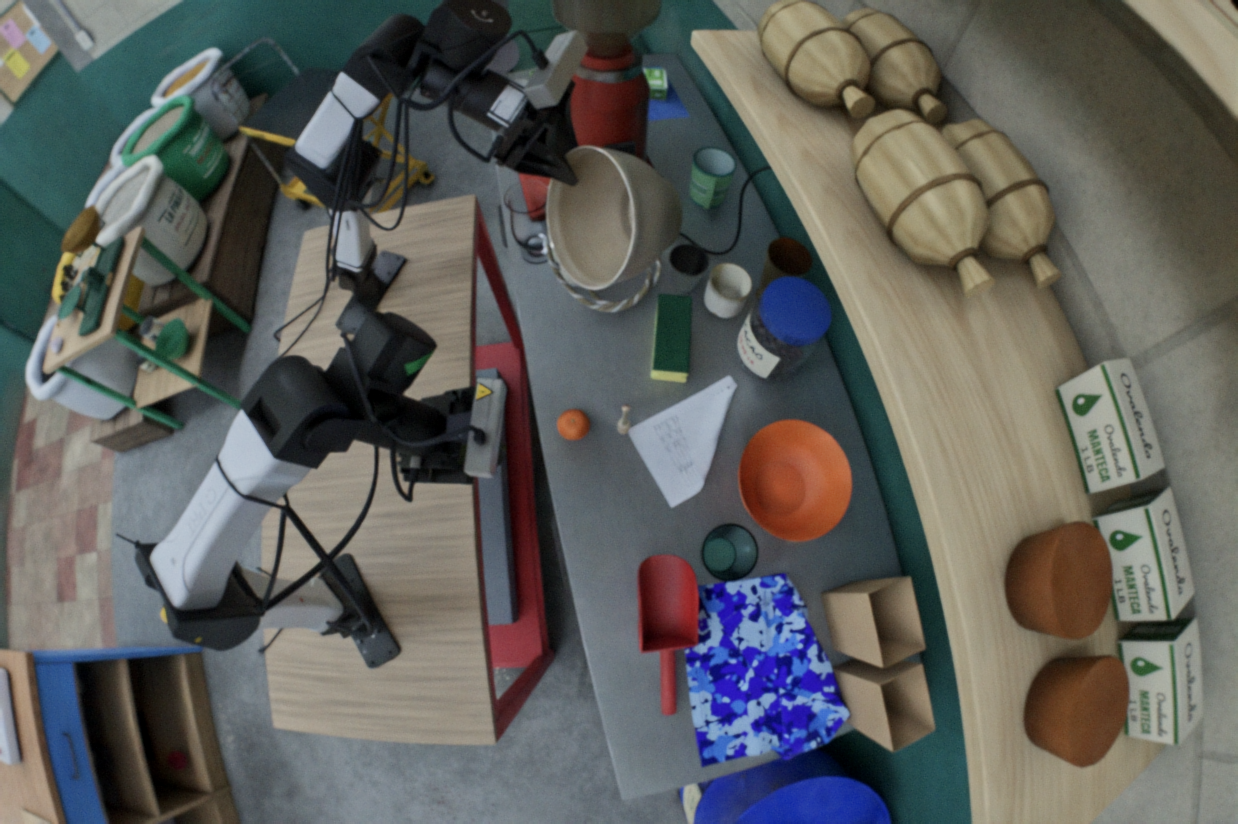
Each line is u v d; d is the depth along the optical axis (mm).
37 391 1101
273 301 1931
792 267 821
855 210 368
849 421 812
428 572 748
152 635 1446
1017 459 299
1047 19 227
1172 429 237
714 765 642
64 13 850
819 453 748
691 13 964
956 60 359
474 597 737
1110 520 260
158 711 1242
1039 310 342
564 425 775
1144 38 148
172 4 1217
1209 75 51
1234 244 145
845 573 732
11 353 1710
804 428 733
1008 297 345
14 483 1636
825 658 678
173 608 284
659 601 706
